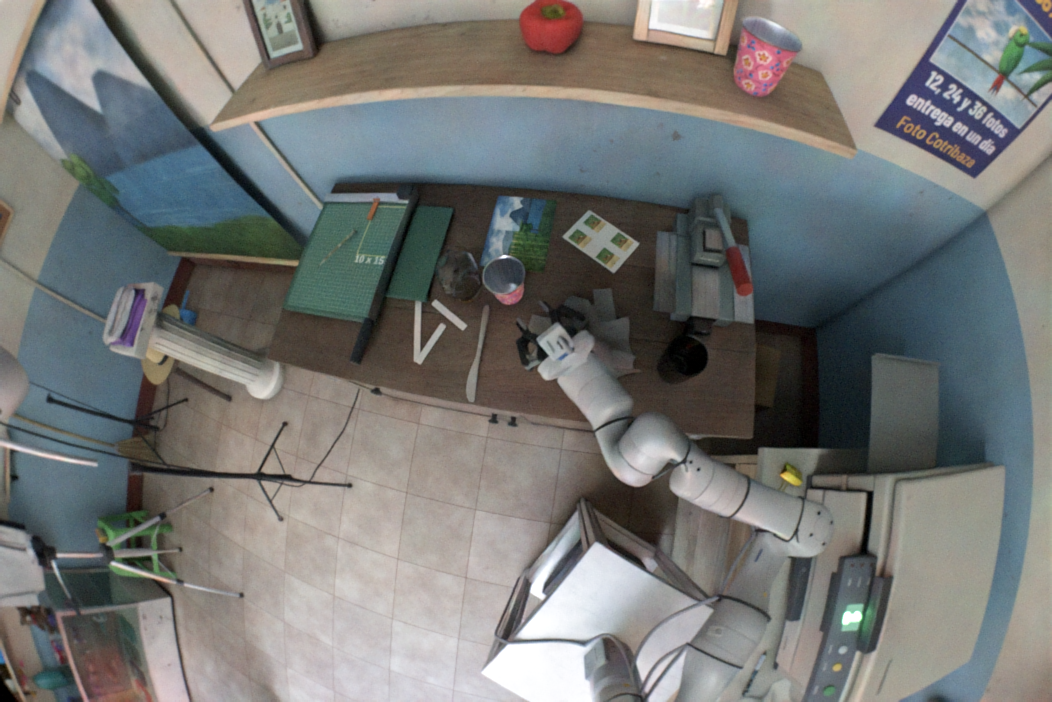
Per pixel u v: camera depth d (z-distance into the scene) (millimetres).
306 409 1485
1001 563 327
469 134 754
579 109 662
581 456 1433
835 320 1310
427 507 1358
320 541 1280
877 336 1033
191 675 816
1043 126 265
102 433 1001
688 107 408
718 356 767
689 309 750
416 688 1052
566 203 899
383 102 666
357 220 860
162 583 1045
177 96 537
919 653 285
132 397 1276
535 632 590
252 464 1381
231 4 359
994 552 326
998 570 326
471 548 1305
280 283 1709
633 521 1341
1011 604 239
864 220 766
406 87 423
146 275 1369
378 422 1474
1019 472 373
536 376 758
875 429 591
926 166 537
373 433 1457
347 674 1044
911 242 776
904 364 621
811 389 1423
